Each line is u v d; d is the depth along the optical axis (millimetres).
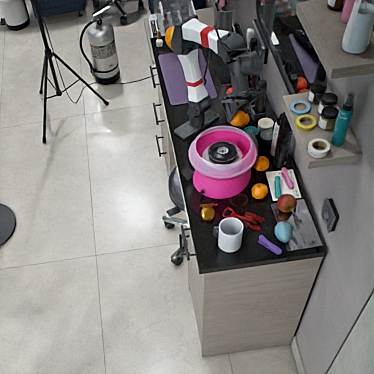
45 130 3387
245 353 2487
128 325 2647
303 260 1846
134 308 2694
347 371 1764
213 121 2195
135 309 2690
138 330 2625
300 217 1884
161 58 2466
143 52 3815
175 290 2719
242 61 1715
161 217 2983
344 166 1567
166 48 2507
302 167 1962
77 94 3656
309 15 1299
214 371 2460
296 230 1856
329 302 1880
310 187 1905
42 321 2723
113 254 2890
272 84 2186
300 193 1941
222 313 2134
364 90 1357
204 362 2490
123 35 3960
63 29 4107
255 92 1787
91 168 3257
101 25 3352
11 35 4159
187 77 2009
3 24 4191
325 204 1714
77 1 4019
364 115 1381
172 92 2327
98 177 3209
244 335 2332
